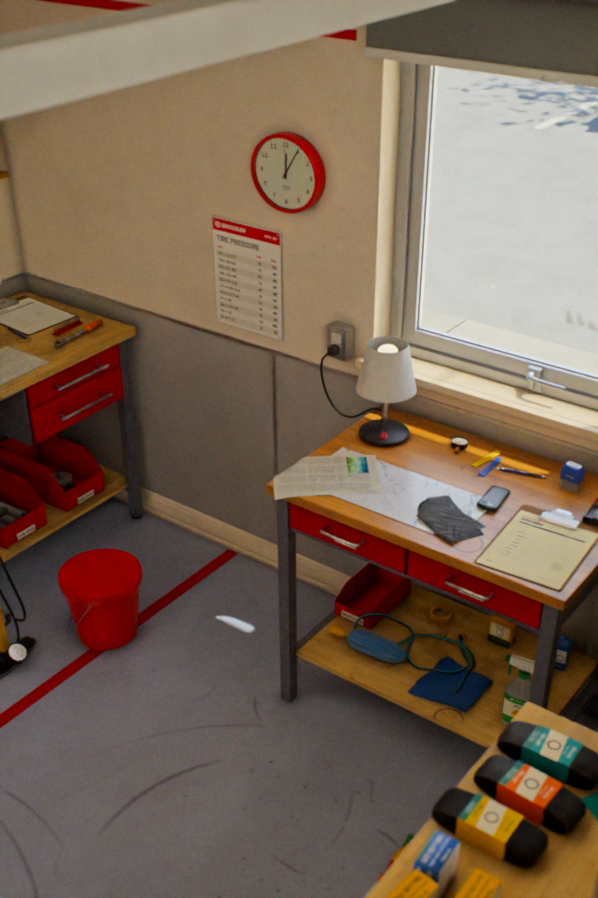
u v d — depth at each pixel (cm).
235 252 356.8
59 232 406.1
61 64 134.5
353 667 339.9
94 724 348.9
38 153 392.7
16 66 129.3
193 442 415.9
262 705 355.4
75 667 371.7
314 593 404.8
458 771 330.7
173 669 370.5
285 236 341.5
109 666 372.0
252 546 421.8
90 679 366.7
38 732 346.2
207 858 304.6
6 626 390.5
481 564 275.9
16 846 308.7
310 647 348.0
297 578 412.6
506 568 274.3
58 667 371.9
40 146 390.4
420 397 338.4
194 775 330.4
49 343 390.3
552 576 271.3
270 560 419.2
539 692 285.7
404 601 367.3
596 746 210.8
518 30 264.7
